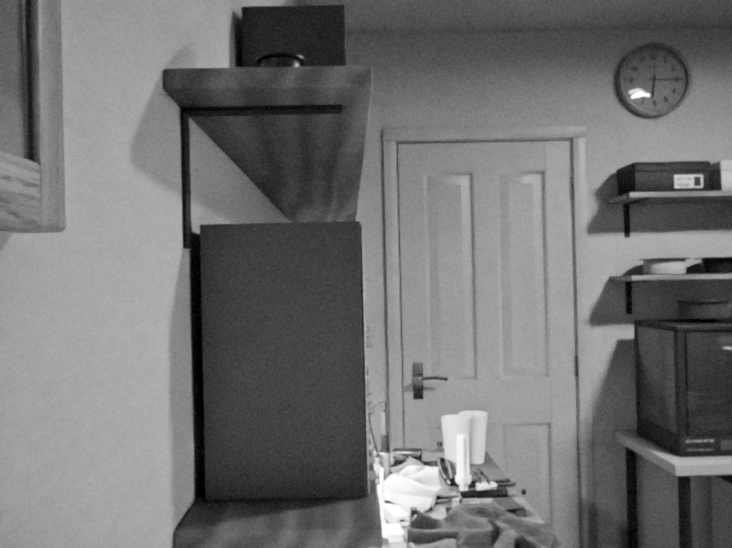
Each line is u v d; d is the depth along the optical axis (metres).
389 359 3.102
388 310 3.103
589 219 3.140
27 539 0.377
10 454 0.361
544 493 3.138
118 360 0.532
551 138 3.136
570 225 3.140
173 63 0.726
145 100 0.621
